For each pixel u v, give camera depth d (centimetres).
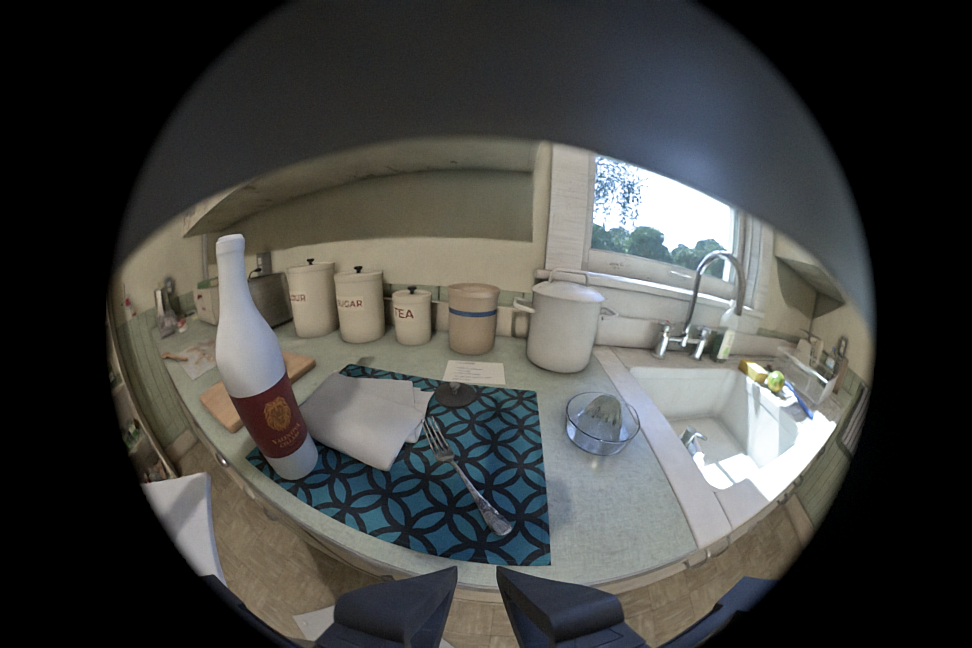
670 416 58.7
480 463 26.6
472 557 14.6
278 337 54.0
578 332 46.2
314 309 55.6
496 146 39.8
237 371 12.1
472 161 49.6
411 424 30.6
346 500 17.9
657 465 24.2
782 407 26.0
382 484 21.4
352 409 30.7
